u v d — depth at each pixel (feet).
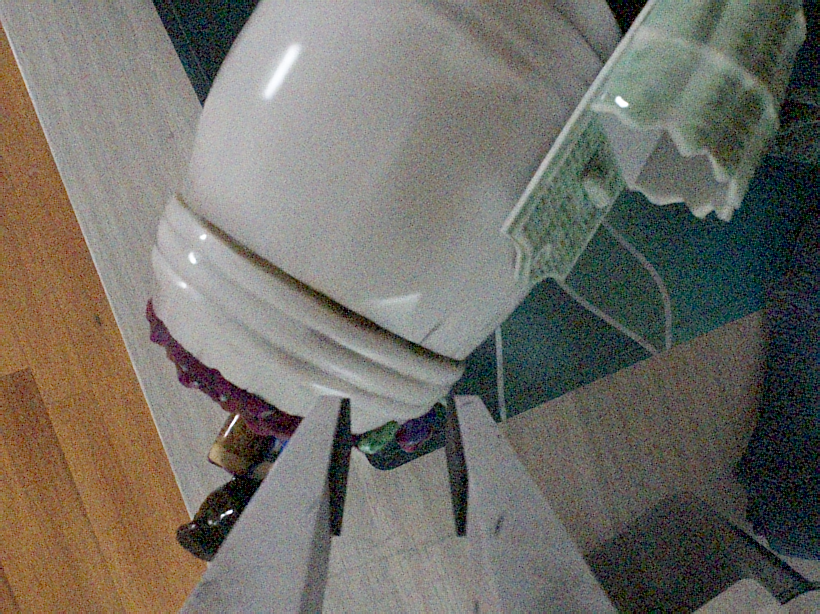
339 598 1.121
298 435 0.427
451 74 0.503
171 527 3.842
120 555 3.861
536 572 0.299
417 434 0.727
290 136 0.522
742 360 1.075
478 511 0.345
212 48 1.024
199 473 1.099
